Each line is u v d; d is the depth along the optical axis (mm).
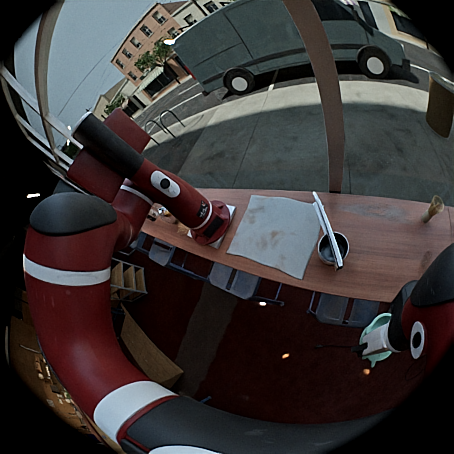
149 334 1791
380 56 1103
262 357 1077
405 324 72
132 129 415
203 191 864
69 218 91
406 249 270
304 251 468
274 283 1411
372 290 294
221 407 851
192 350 1413
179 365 1357
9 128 958
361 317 438
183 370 1299
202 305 1666
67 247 86
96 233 119
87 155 318
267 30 1895
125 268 2823
